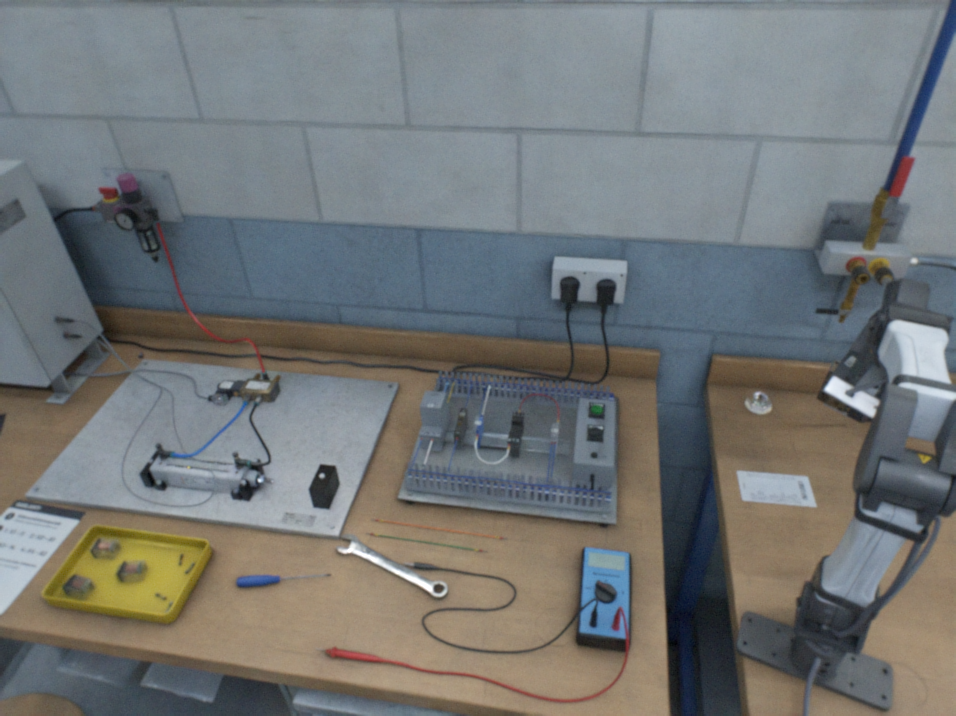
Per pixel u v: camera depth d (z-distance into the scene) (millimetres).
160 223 1463
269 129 1285
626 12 1060
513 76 1149
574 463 1193
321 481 1194
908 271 1239
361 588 1097
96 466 1308
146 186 1407
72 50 1256
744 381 1428
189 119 1301
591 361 1466
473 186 1285
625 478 1257
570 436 1321
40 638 1069
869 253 1149
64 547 1179
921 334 849
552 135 1199
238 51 1204
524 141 1214
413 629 1039
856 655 974
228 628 1051
